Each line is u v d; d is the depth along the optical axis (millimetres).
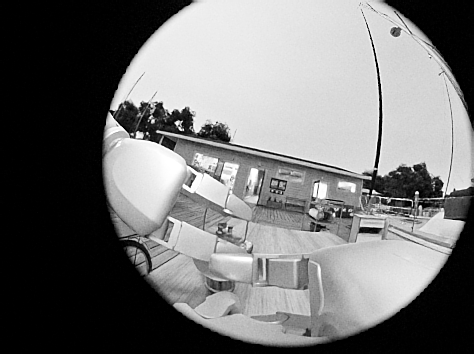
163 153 79
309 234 609
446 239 566
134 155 52
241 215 133
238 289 143
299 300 140
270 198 7058
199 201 105
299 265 60
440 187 26115
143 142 65
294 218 5003
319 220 2409
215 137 18420
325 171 8080
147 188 54
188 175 101
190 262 161
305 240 507
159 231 52
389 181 49748
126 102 18114
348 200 7858
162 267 99
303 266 63
